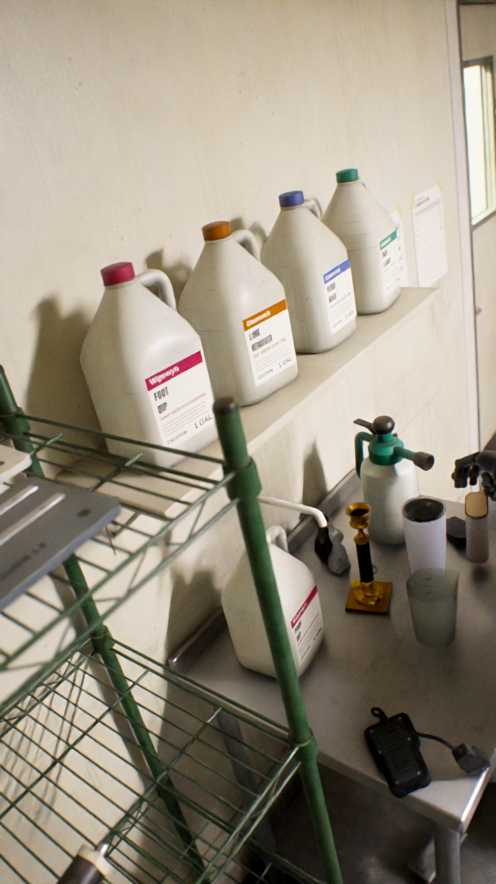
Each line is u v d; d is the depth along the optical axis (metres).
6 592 0.516
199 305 1.046
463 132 2.022
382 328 1.288
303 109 1.368
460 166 2.040
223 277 1.018
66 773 1.118
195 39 1.100
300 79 1.345
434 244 1.972
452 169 2.007
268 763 1.661
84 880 0.683
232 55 1.177
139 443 0.733
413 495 1.459
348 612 1.346
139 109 1.032
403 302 1.402
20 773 1.039
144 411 0.898
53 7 0.885
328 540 1.512
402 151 1.736
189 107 1.115
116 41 0.976
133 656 1.210
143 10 1.005
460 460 1.196
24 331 0.934
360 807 1.634
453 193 2.038
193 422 0.955
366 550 1.296
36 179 0.910
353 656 1.240
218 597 1.388
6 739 1.009
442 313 2.099
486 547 1.335
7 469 0.716
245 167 1.252
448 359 2.194
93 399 0.967
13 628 0.992
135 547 1.173
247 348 1.042
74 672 1.101
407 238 1.829
